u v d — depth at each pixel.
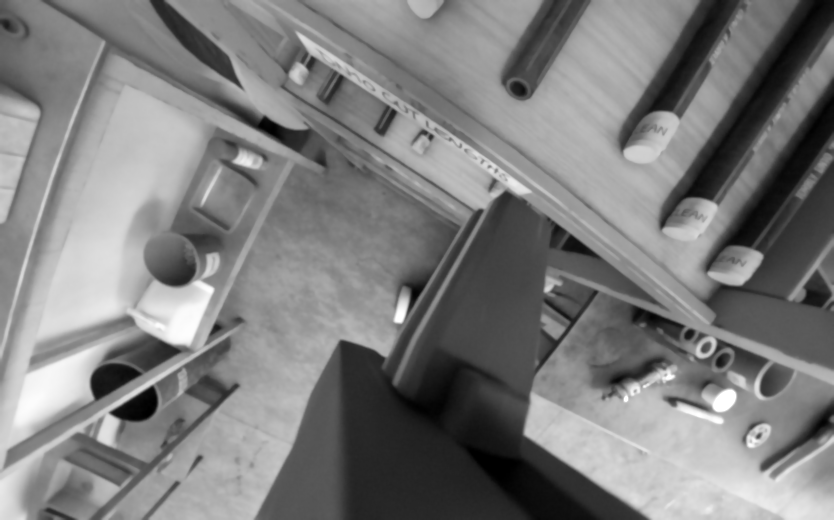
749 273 0.142
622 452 1.597
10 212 0.292
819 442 0.423
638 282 0.177
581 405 0.372
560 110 0.135
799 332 0.122
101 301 0.740
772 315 0.136
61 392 0.756
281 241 1.157
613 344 0.355
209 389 1.278
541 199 0.148
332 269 1.201
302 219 1.146
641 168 0.144
